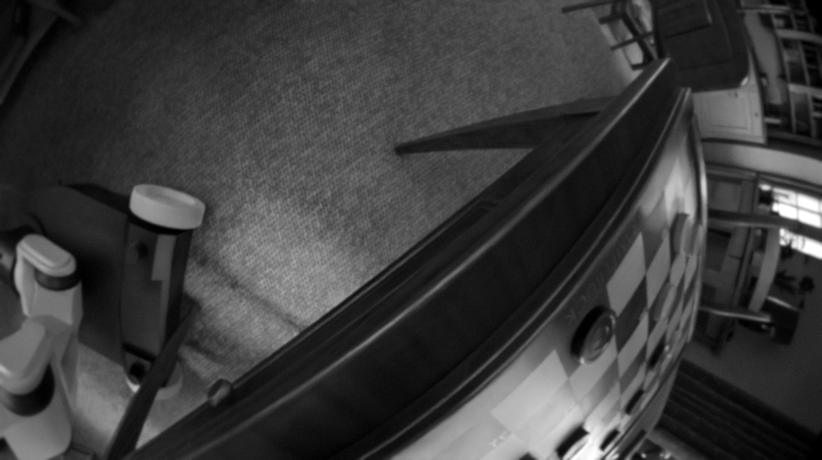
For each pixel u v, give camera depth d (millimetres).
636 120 119
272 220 743
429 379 102
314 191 765
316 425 91
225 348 758
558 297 98
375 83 754
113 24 420
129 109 530
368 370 93
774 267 258
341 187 786
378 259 862
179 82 574
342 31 691
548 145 217
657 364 173
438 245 186
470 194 918
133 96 526
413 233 881
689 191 145
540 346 95
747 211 642
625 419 202
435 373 102
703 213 158
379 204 830
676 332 192
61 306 274
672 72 134
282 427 87
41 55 278
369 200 818
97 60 433
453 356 103
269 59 648
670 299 146
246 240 729
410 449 86
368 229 834
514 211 104
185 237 568
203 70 591
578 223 112
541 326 94
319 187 767
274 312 791
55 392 142
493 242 99
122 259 458
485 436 108
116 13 410
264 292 771
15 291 213
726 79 313
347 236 819
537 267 108
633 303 131
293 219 761
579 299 98
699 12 303
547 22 892
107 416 606
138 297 483
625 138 116
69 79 395
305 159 740
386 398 98
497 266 101
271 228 746
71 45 354
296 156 730
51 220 363
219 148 657
